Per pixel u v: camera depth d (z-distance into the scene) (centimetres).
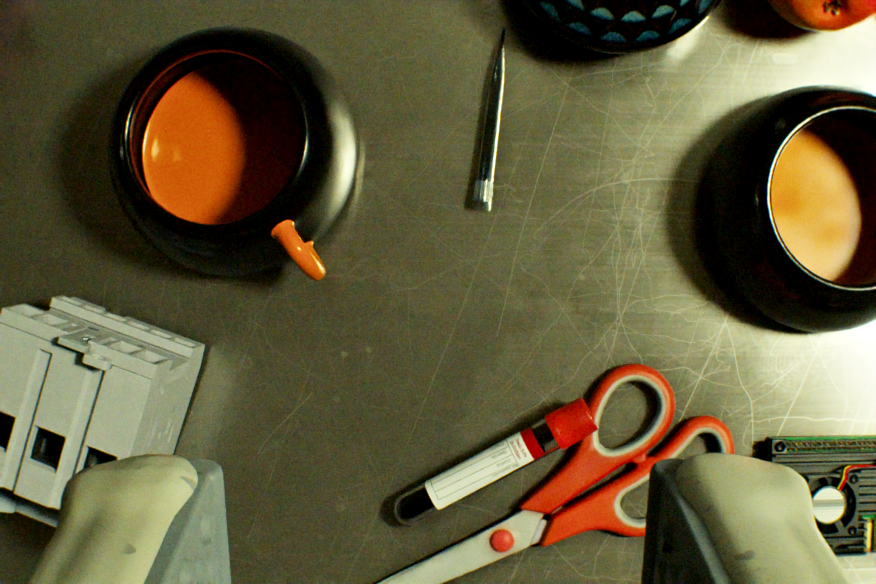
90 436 50.3
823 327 55.6
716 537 9.3
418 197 59.5
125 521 9.4
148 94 57.3
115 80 60.1
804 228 57.7
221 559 10.7
